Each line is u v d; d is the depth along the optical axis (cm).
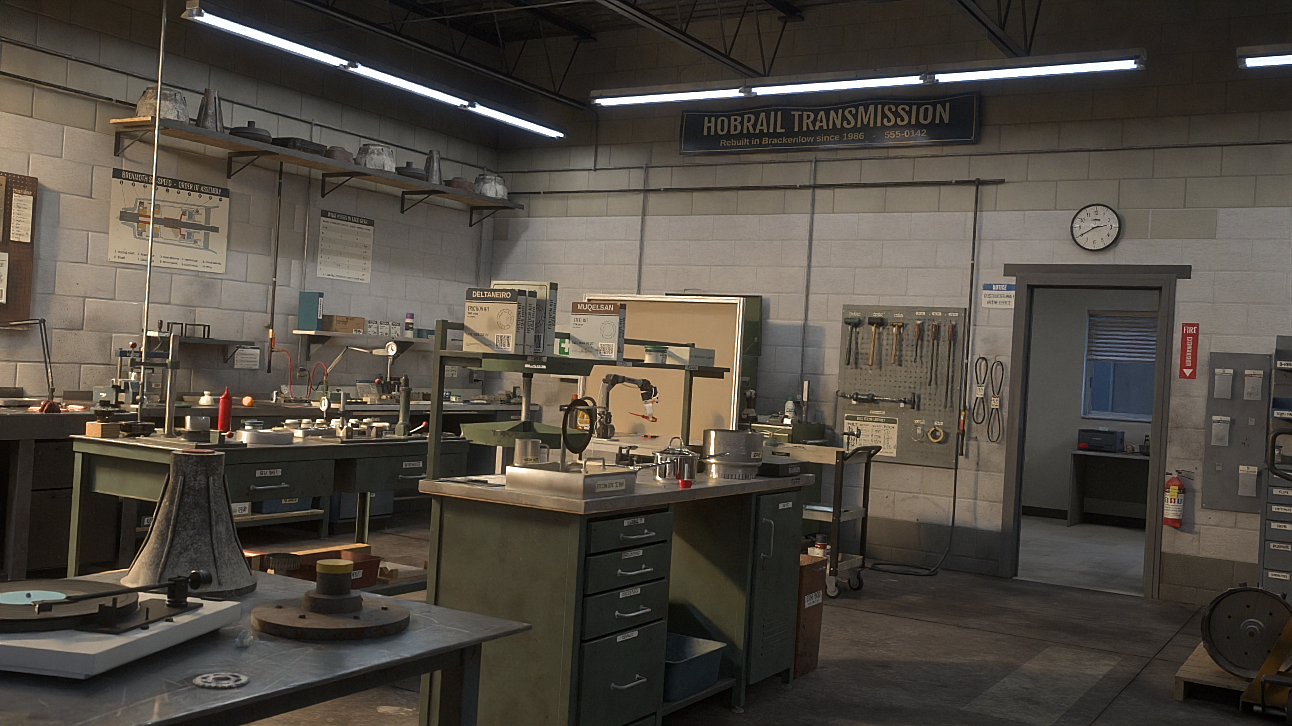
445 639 198.9
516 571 387.5
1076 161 839.6
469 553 397.4
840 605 713.4
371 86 957.1
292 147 838.2
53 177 735.5
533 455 435.6
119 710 151.8
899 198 902.8
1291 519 725.2
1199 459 794.1
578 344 467.6
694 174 991.6
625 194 1024.7
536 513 384.3
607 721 391.1
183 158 812.7
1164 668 601.4
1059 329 1269.3
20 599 181.8
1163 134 812.0
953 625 675.5
